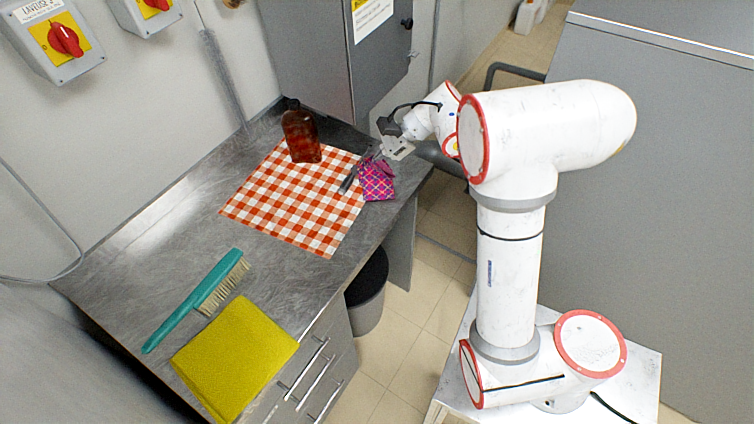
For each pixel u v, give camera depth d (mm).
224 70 1020
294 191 1126
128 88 874
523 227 531
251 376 817
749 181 825
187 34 937
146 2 743
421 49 2060
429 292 1899
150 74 902
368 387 1650
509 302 587
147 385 965
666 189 940
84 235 933
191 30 941
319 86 1139
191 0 910
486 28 2823
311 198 1109
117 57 828
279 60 1159
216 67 1044
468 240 2068
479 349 647
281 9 1010
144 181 1007
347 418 1583
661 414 1562
